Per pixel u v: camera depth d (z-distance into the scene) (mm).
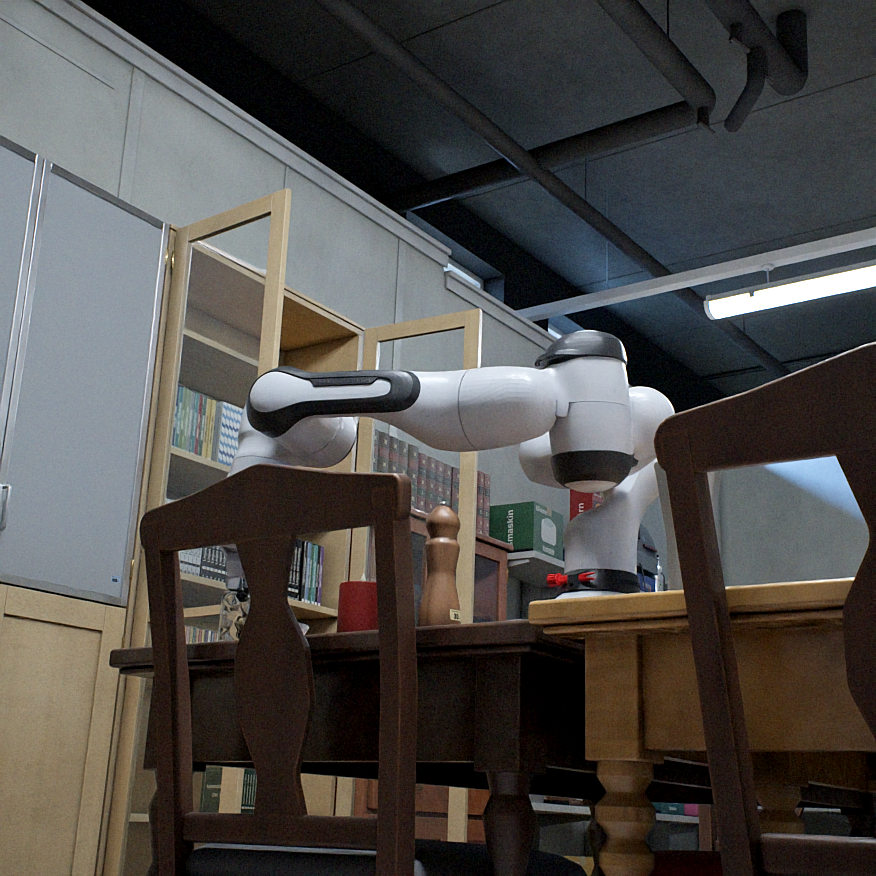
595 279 7097
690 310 7464
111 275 3164
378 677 1589
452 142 5750
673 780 1765
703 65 5122
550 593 5112
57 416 2965
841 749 1195
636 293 5676
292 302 3765
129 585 3092
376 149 5771
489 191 6179
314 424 1745
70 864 2825
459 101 4785
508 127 5611
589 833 2715
